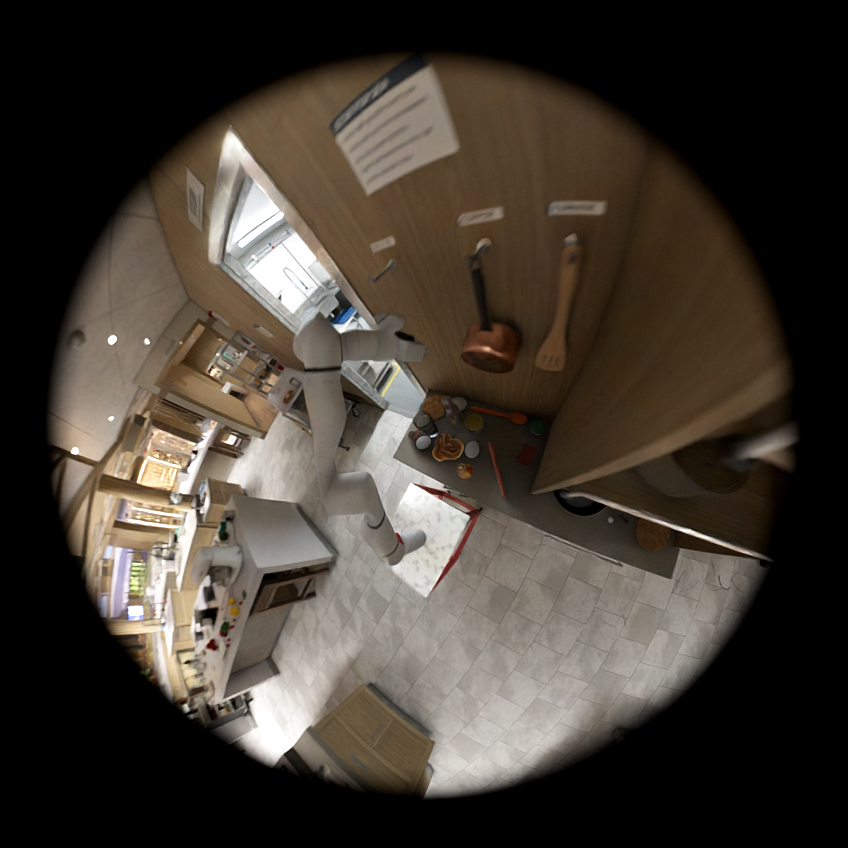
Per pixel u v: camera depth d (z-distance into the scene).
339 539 1.864
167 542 2.497
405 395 2.378
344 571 1.678
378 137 0.148
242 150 0.152
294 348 0.291
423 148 0.157
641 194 0.092
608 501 0.243
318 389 0.288
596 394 0.264
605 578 0.906
